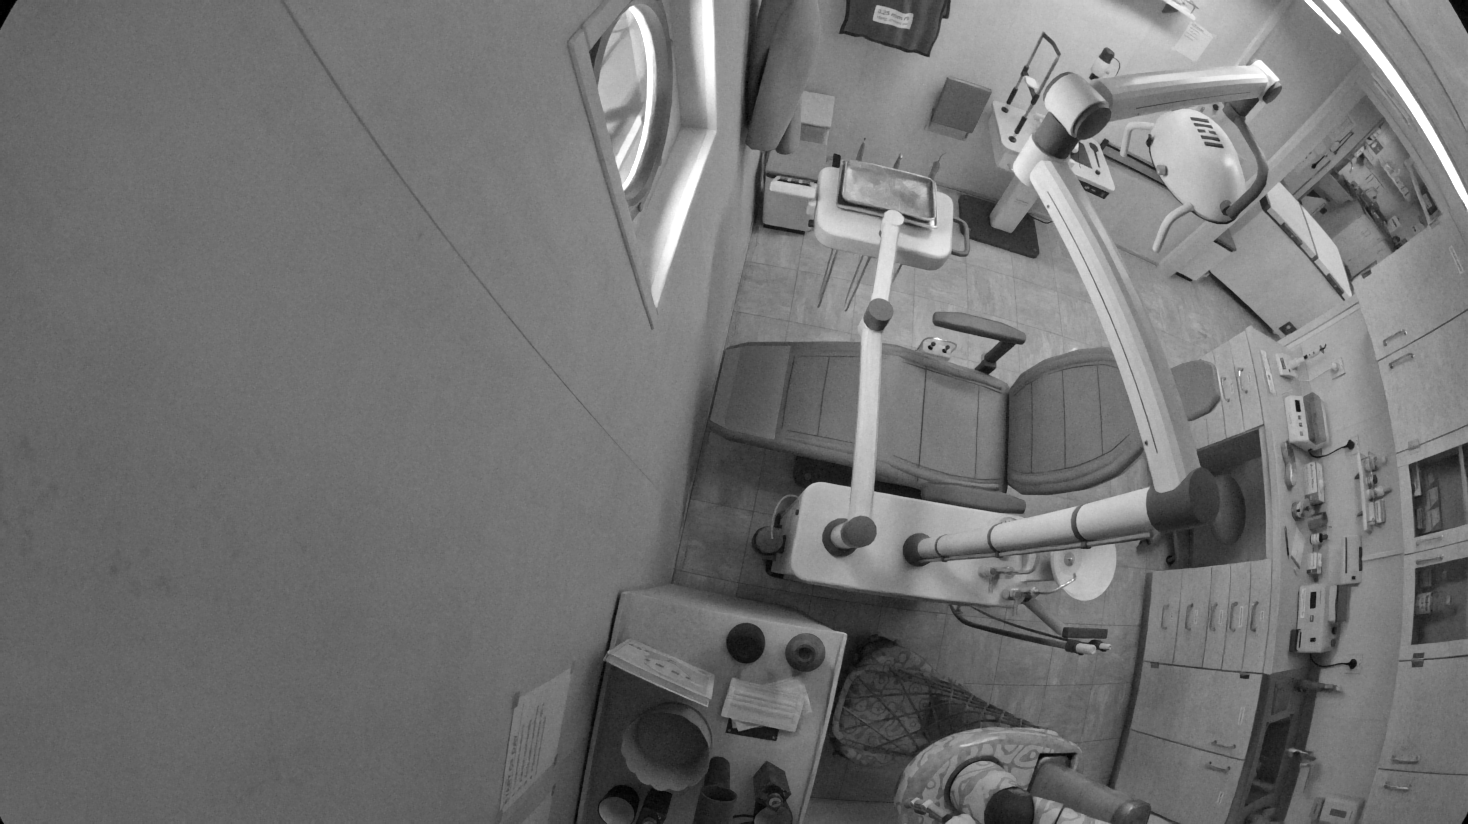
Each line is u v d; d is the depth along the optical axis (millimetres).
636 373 867
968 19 1514
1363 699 539
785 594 1900
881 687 1548
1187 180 573
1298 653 911
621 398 804
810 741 967
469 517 389
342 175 180
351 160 182
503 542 462
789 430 1637
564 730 743
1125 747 1566
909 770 878
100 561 73
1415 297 472
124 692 71
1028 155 503
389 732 272
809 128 2078
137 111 57
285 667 178
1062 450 1346
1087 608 1843
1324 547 990
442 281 295
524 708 549
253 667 154
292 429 187
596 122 447
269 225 145
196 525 127
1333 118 786
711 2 709
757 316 2268
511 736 509
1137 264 2450
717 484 2035
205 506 133
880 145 2404
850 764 1677
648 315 855
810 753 958
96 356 71
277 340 168
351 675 237
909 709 1519
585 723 886
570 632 725
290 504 189
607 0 370
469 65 241
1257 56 894
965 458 1619
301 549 198
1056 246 2452
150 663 90
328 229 183
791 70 1202
